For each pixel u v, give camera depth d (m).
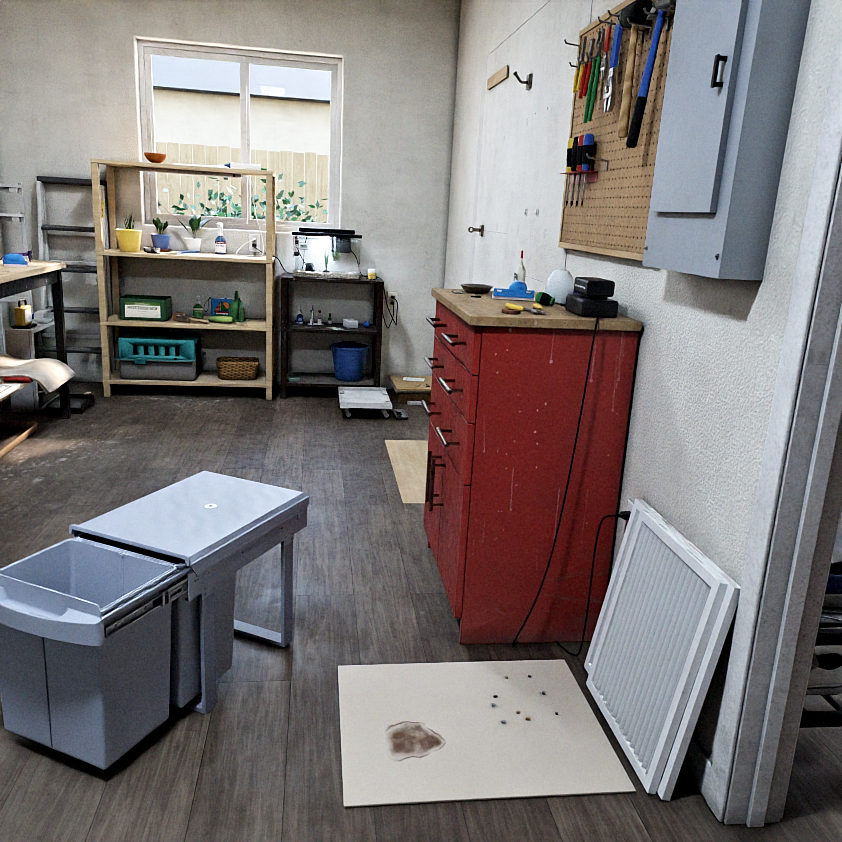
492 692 1.988
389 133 4.900
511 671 2.084
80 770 1.659
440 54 4.823
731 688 1.569
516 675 2.068
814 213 1.336
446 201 5.054
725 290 1.637
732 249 1.480
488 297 2.417
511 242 3.424
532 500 2.124
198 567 1.735
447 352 2.380
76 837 1.490
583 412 2.078
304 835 1.518
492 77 3.807
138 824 1.526
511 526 2.136
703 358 1.723
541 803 1.633
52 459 3.549
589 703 1.977
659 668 1.737
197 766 1.685
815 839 1.589
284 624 2.121
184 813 1.557
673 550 1.758
